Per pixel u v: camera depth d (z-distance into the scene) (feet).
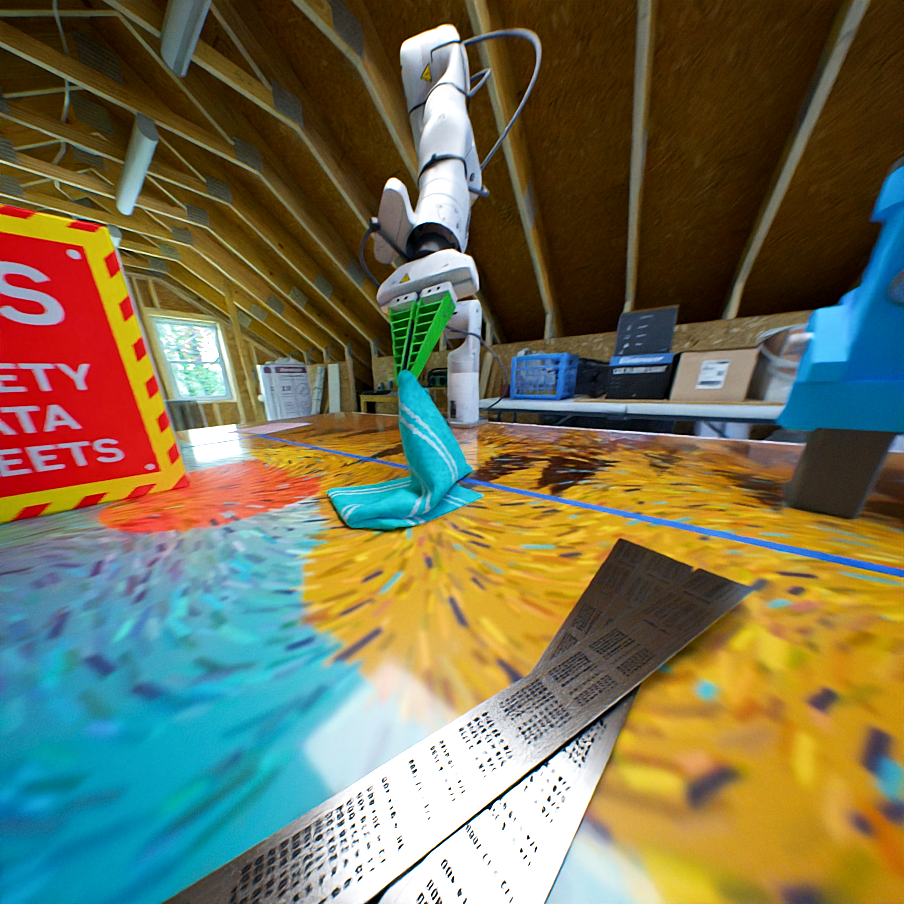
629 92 4.625
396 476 1.361
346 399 15.369
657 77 4.406
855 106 4.114
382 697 0.410
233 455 1.885
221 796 0.316
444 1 4.360
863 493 0.820
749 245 5.610
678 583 0.567
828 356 0.781
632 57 4.308
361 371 17.705
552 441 1.984
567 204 6.337
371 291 10.305
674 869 0.260
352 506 0.903
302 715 0.391
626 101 4.721
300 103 5.836
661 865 0.262
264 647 0.494
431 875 0.252
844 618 0.513
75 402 1.045
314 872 0.256
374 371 13.496
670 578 0.604
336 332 13.772
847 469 0.829
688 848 0.271
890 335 0.730
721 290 7.024
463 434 2.342
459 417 2.718
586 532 0.822
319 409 15.719
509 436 2.201
